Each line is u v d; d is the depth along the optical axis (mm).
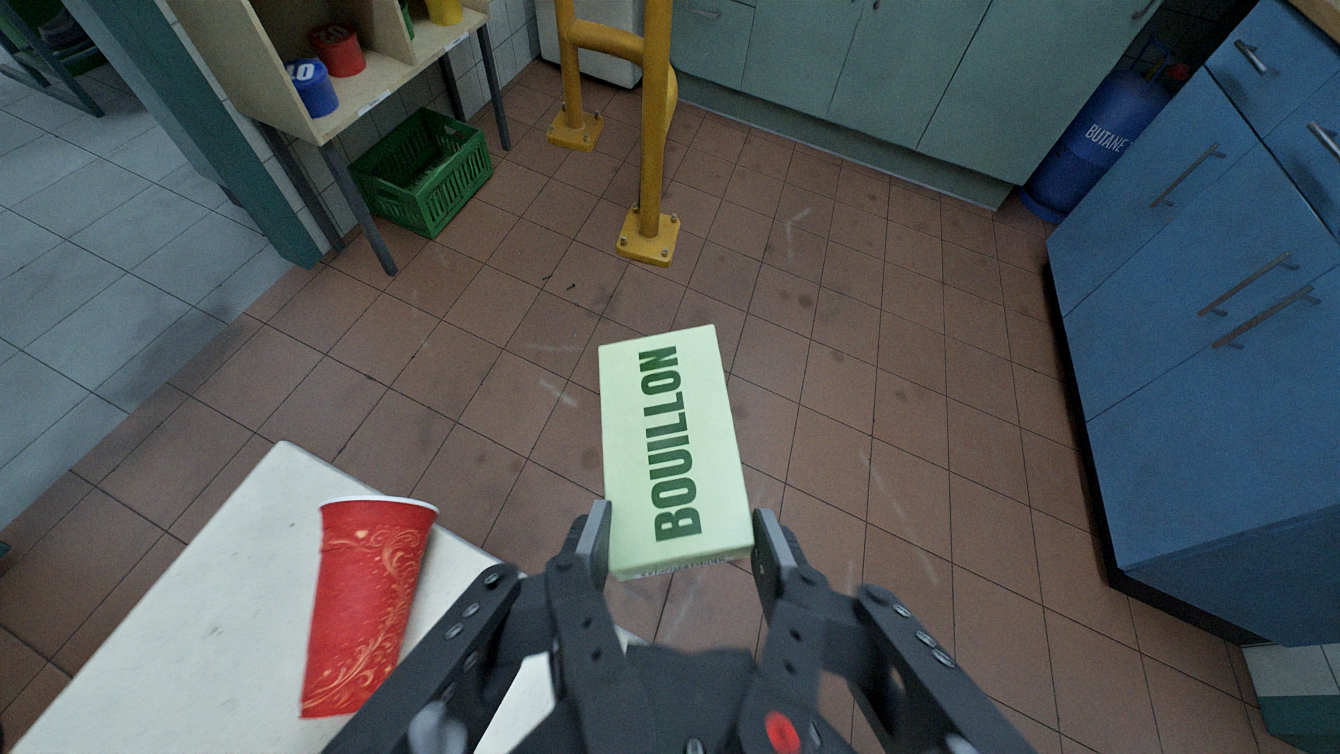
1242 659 1091
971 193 1954
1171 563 990
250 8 890
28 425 1108
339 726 286
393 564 288
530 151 1873
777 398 1355
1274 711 1013
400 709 79
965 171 1905
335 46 1177
